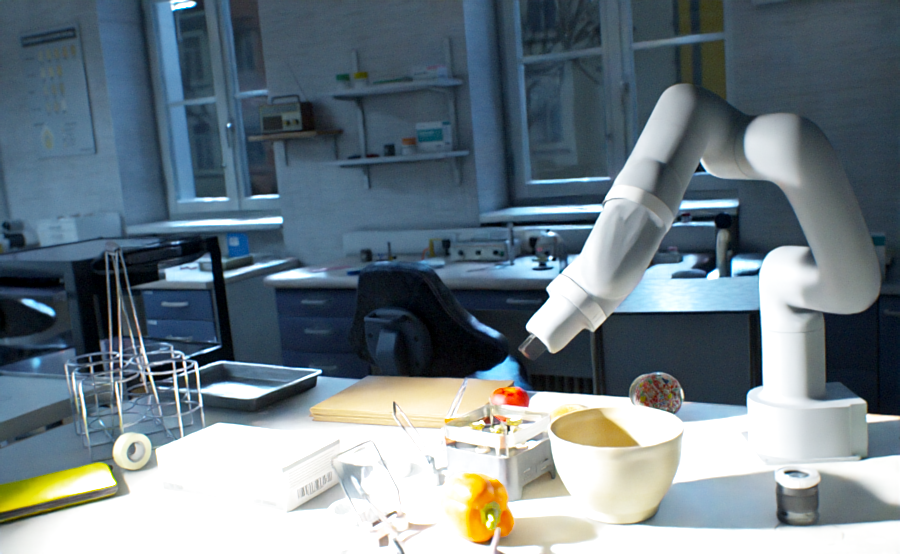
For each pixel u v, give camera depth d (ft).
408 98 13.528
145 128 17.253
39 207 17.974
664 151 3.678
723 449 4.323
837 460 4.050
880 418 4.563
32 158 17.818
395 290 8.479
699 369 7.321
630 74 12.858
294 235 15.019
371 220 14.230
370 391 5.513
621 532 3.542
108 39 16.504
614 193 3.538
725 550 3.325
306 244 14.931
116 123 16.671
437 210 13.626
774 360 4.134
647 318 7.384
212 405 5.779
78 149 17.085
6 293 9.491
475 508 3.486
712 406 4.971
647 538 3.473
